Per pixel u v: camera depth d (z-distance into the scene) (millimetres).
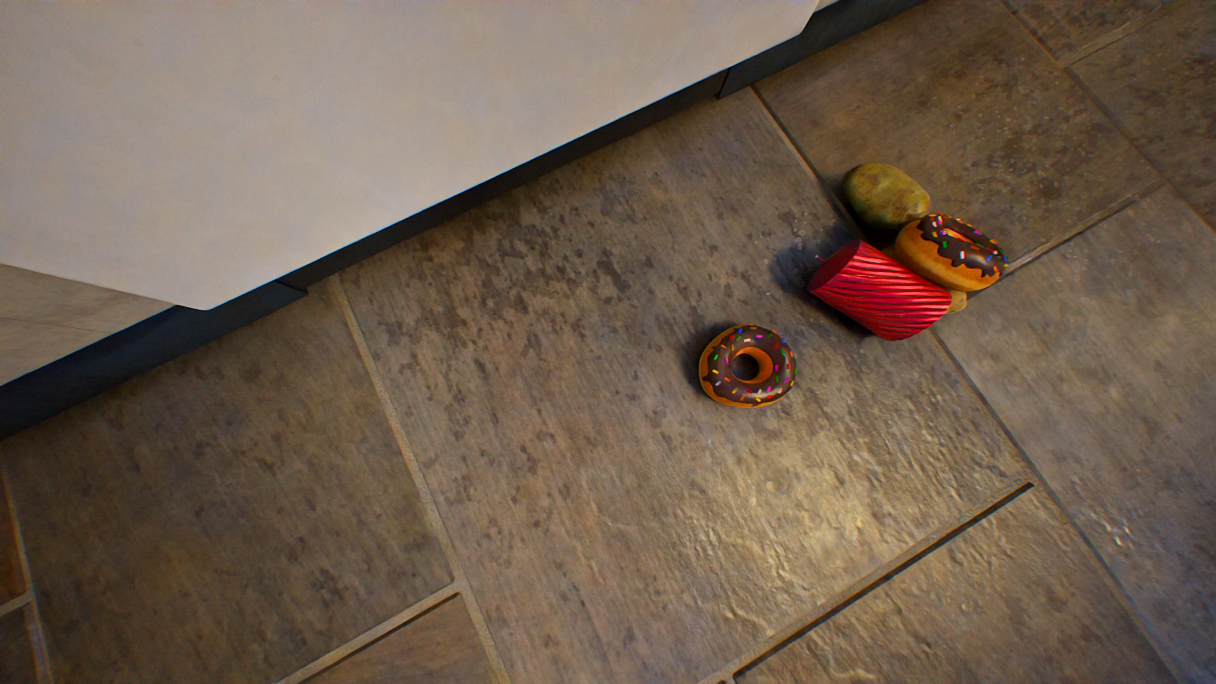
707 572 321
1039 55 426
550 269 375
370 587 318
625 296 369
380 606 316
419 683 305
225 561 322
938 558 323
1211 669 307
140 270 192
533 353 358
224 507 331
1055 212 388
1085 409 348
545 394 351
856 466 338
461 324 364
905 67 423
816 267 375
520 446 341
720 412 347
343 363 356
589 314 366
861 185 357
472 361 357
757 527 328
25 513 330
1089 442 342
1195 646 310
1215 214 387
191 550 324
